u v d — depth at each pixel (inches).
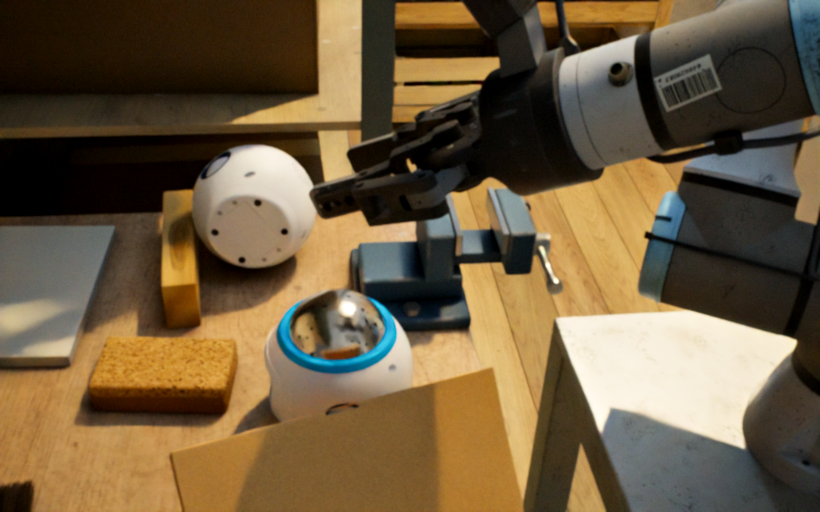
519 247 31.90
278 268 35.43
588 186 108.75
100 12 37.95
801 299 25.72
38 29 38.16
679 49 17.25
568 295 91.29
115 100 39.69
